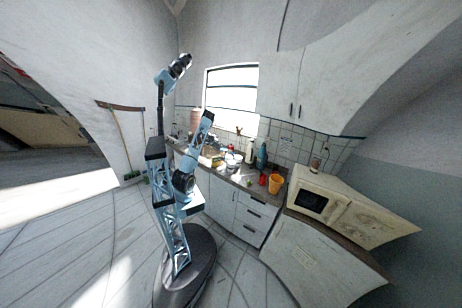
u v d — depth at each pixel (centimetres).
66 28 119.8
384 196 60.8
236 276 88.3
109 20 132.0
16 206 151.8
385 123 71.3
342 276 59.6
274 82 82.0
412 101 68.5
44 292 93.2
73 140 292.7
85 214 131.8
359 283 56.7
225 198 119.0
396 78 69.1
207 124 82.0
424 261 52.9
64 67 119.6
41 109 289.7
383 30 51.9
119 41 135.9
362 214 51.3
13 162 228.1
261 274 91.2
